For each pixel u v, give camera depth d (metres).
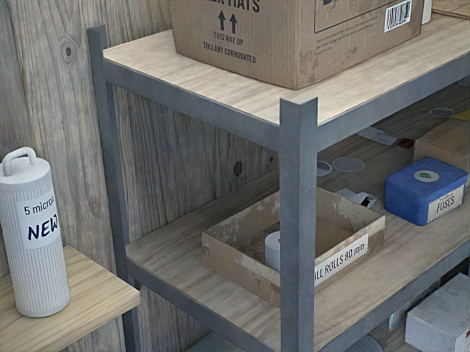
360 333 1.282
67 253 1.374
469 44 1.263
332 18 1.116
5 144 1.243
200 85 1.147
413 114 1.950
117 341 1.571
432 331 1.718
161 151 1.486
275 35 1.097
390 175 1.537
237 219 1.433
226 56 1.182
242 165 1.668
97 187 1.403
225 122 1.094
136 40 1.329
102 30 1.280
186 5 1.201
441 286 1.840
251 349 1.250
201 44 1.211
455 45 1.261
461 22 1.359
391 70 1.177
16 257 1.173
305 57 1.101
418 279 1.368
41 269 1.183
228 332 1.281
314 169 1.043
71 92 1.298
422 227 1.501
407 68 1.182
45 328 1.200
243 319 1.275
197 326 1.737
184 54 1.253
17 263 1.178
